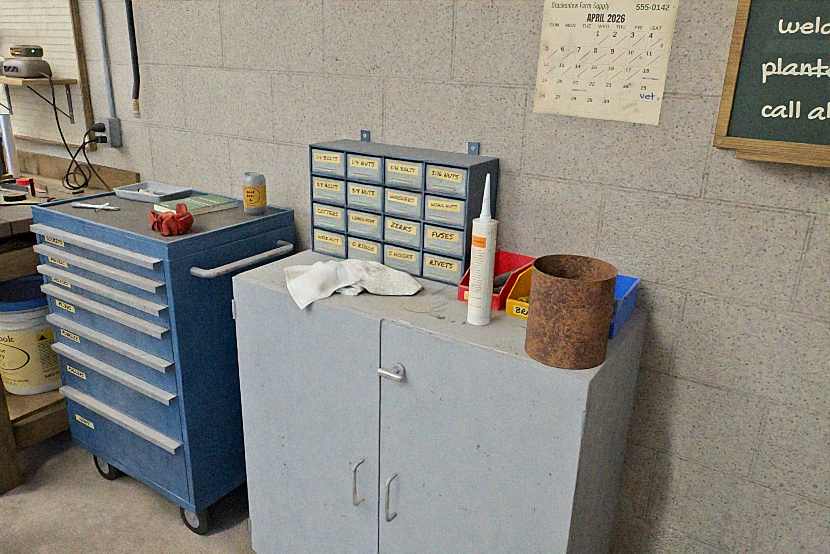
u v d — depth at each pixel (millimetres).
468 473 1322
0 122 2514
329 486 1579
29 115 2617
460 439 1309
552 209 1514
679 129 1316
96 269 1726
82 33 2320
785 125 1204
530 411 1198
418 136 1661
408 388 1350
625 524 1633
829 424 1309
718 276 1351
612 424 1354
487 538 1341
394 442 1415
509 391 1212
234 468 1935
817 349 1284
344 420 1485
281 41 1826
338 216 1681
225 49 1954
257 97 1933
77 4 2286
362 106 1733
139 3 2109
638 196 1397
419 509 1428
